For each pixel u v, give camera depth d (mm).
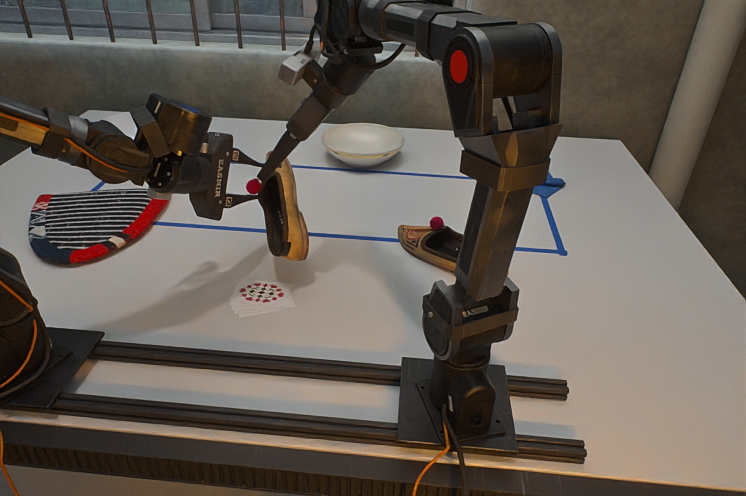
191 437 666
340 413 699
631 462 649
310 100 772
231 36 1616
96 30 1643
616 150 1463
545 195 1224
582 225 1120
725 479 633
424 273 964
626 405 722
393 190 1232
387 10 594
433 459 608
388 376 731
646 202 1213
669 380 762
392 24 588
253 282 926
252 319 849
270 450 654
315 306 879
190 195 801
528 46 453
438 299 582
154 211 1087
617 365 784
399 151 1420
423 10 545
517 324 854
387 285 931
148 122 664
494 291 569
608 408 717
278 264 976
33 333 686
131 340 803
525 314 875
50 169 1279
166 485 1258
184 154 706
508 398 693
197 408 675
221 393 722
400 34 577
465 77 457
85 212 1075
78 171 1274
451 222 1117
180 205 1149
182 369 757
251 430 667
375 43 716
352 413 700
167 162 705
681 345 823
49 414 687
